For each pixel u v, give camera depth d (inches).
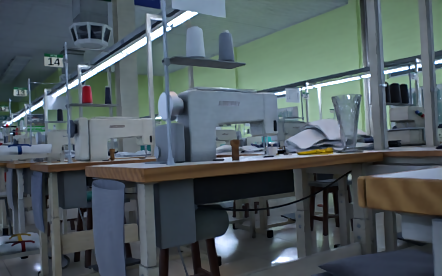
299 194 79.39
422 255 41.43
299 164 55.19
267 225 145.96
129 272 103.56
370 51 72.69
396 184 18.41
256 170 50.79
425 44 82.35
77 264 113.37
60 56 87.99
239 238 136.28
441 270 18.01
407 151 63.64
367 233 67.22
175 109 54.67
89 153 95.89
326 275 40.86
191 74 161.83
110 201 48.59
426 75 82.39
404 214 19.24
